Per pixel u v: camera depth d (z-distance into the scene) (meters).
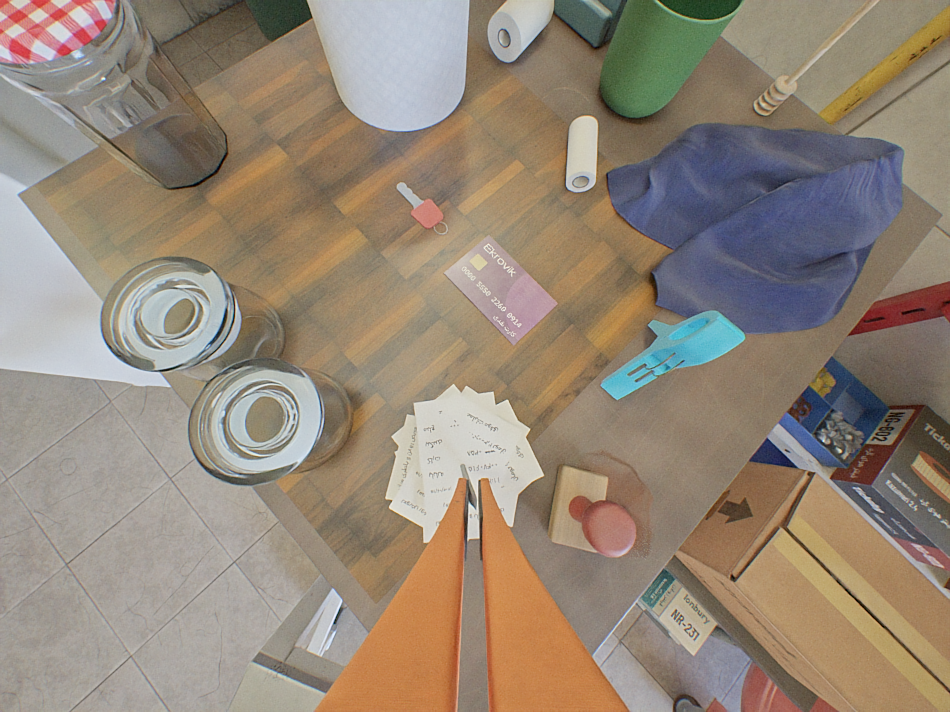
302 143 0.294
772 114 0.334
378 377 0.256
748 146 0.286
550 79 0.326
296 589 0.841
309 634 0.823
